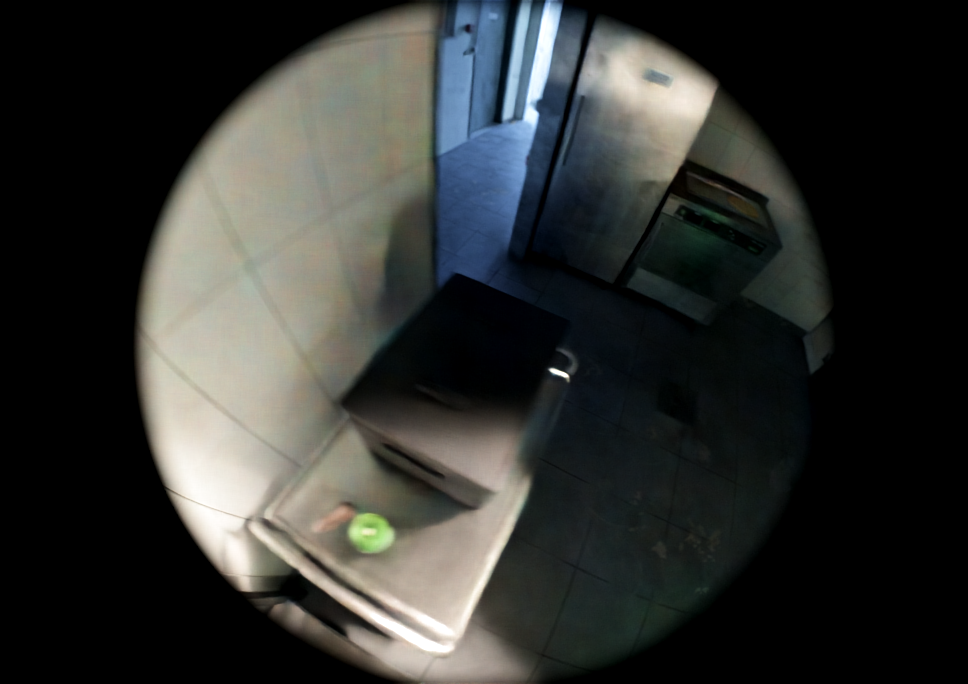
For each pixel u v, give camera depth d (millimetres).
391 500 736
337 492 729
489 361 695
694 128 1439
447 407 616
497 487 540
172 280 373
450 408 616
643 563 1371
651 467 1677
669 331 2352
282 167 459
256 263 501
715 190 1976
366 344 959
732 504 1580
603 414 1848
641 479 1630
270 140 416
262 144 408
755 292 2574
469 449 572
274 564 965
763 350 2379
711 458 1745
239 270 474
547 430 886
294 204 516
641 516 1510
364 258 767
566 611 1225
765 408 2017
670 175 1668
